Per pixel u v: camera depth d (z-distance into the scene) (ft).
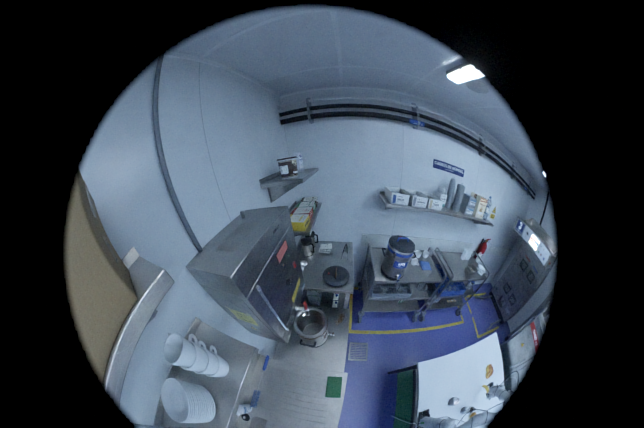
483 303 3.839
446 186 3.094
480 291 4.513
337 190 4.454
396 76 0.980
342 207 4.818
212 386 0.749
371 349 4.615
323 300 6.216
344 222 5.188
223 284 1.178
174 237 1.085
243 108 1.550
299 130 3.324
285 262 2.181
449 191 2.847
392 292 4.690
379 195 4.153
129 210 0.484
